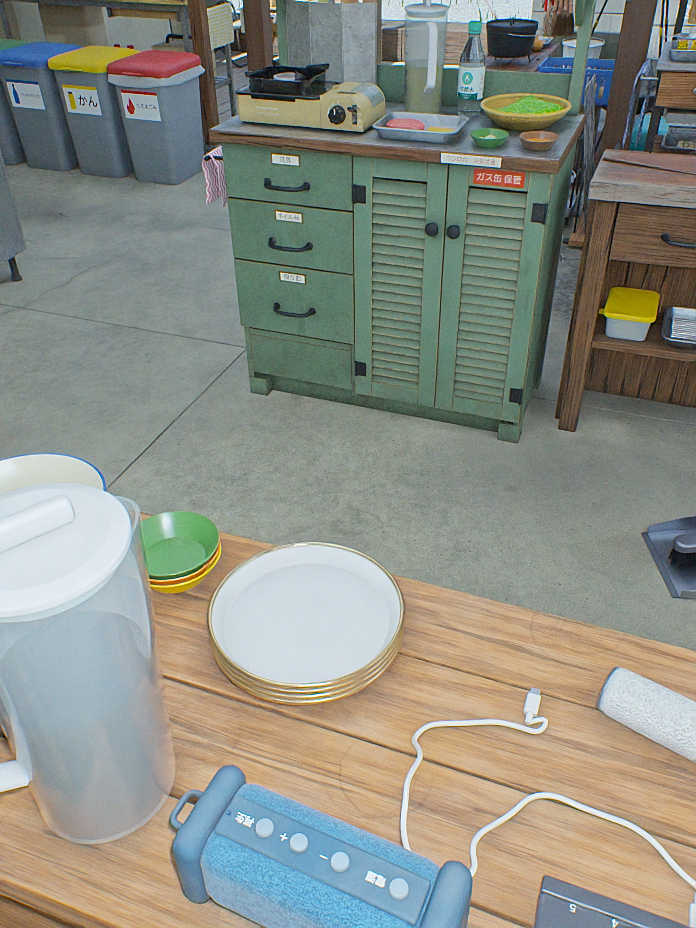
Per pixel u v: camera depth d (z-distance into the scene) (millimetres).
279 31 2266
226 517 2079
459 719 655
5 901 645
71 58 4070
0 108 4389
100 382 2637
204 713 663
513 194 1933
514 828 582
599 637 723
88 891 551
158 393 2578
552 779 612
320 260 2196
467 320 2144
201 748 637
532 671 693
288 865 494
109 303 3117
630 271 2299
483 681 685
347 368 2388
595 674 690
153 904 544
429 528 2034
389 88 2263
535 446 2316
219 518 2076
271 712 663
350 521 2060
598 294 2115
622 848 570
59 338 2888
